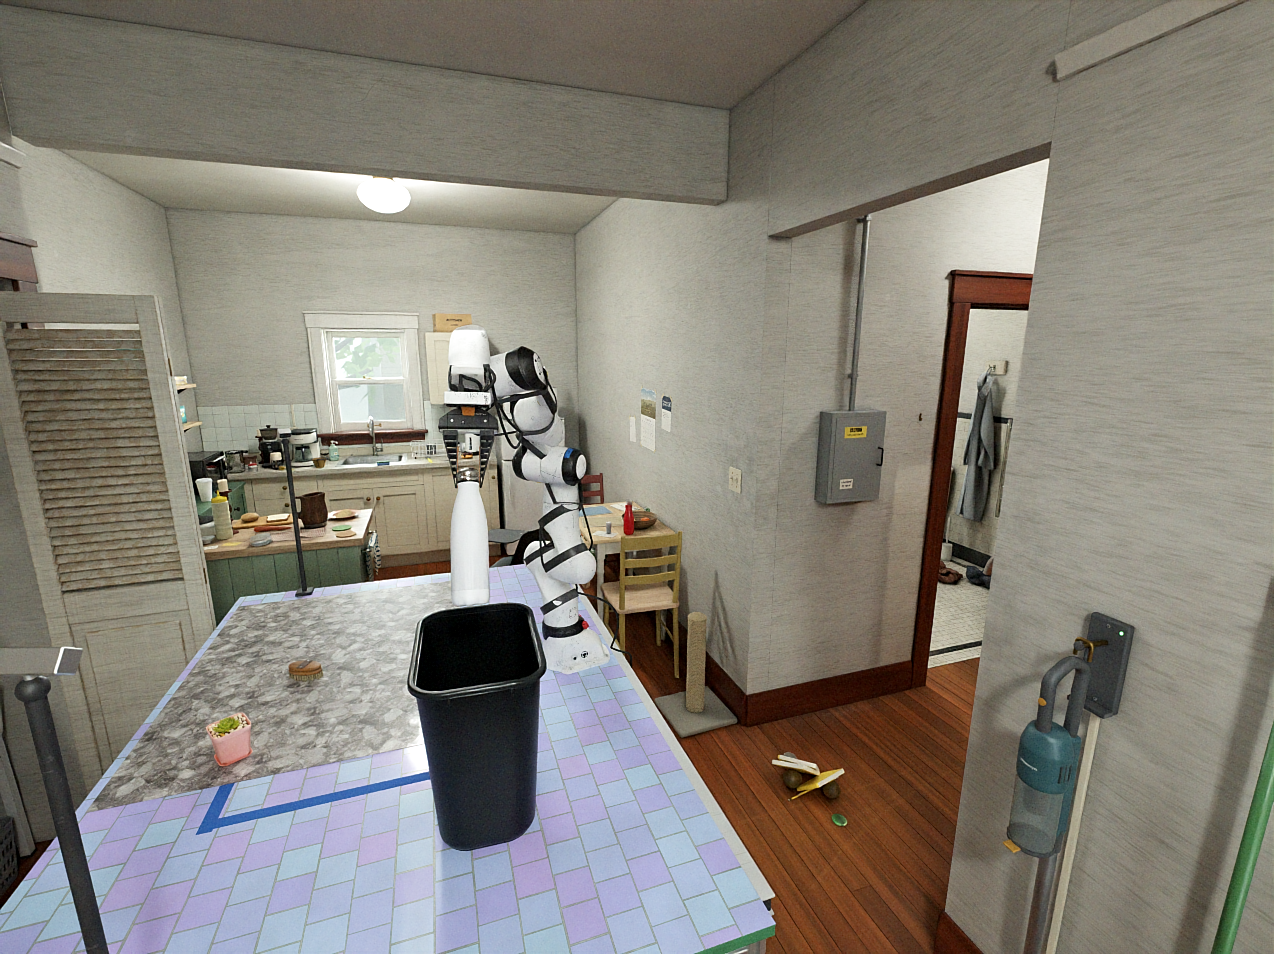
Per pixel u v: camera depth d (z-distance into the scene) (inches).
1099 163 48.30
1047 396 53.73
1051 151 51.87
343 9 73.16
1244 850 40.21
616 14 74.26
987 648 61.61
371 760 55.99
